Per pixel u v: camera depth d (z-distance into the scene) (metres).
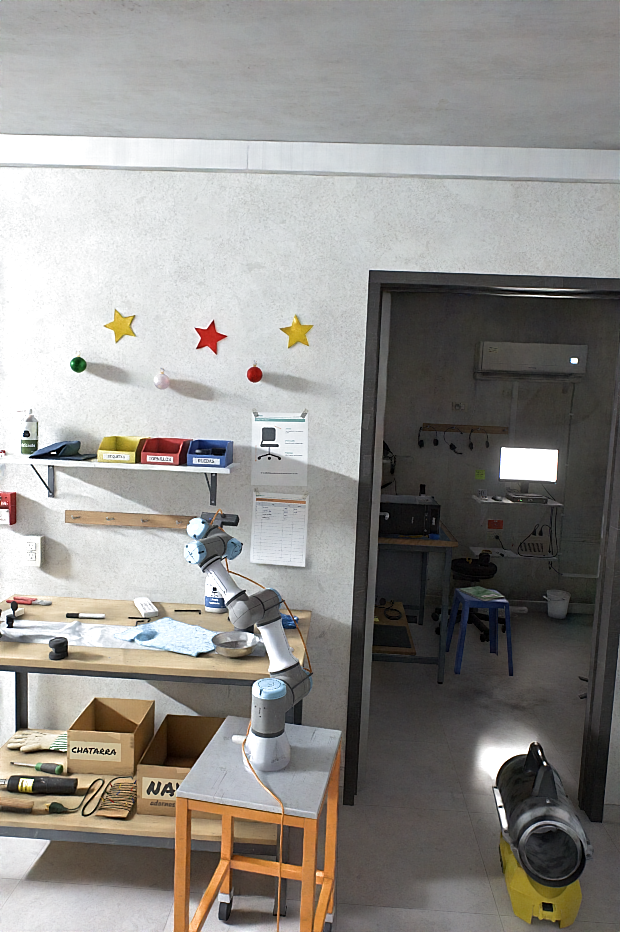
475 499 4.998
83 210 2.386
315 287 2.376
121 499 2.492
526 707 3.485
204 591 2.514
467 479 5.115
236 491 2.468
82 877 2.125
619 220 2.303
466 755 2.975
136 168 2.346
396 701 3.491
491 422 5.060
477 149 2.263
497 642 4.186
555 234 2.318
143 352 2.429
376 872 2.205
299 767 1.675
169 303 2.406
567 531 5.121
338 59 1.735
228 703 2.557
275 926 1.960
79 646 2.031
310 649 2.519
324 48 1.684
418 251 2.346
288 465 2.447
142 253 2.392
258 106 2.031
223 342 2.412
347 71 1.795
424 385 5.055
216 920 1.973
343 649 2.513
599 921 2.032
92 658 1.943
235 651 1.961
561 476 5.078
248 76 1.846
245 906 2.032
